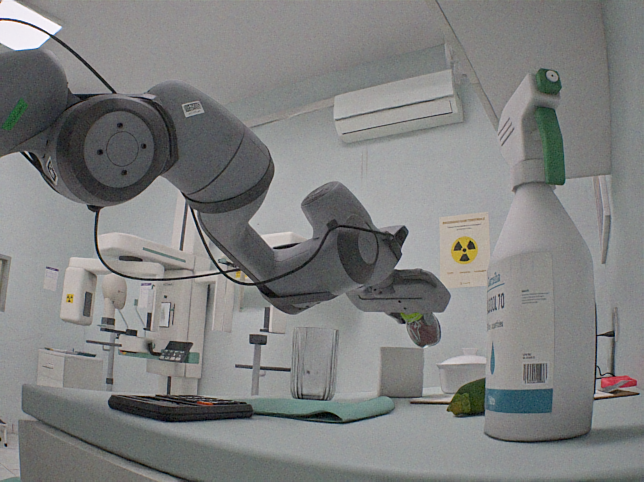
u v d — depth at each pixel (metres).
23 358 3.802
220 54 3.396
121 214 4.532
